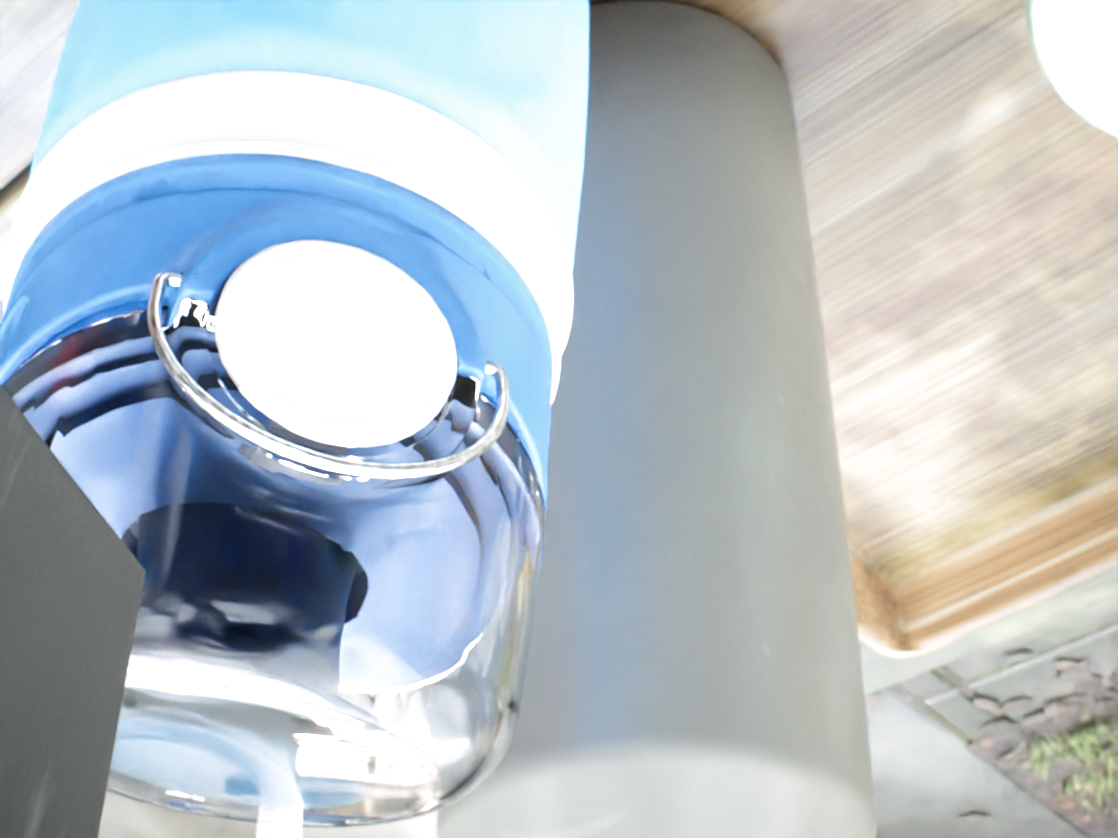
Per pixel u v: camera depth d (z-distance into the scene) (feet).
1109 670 6.862
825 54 1.301
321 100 0.564
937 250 1.472
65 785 0.247
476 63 0.613
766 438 0.991
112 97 0.586
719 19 1.255
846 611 0.968
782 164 1.196
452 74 0.599
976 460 1.713
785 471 0.984
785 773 0.848
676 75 1.190
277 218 0.521
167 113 0.566
